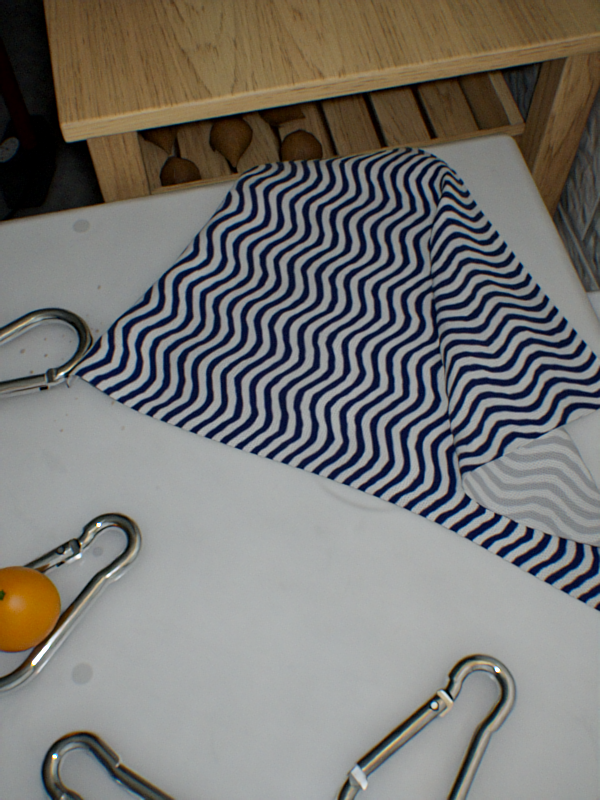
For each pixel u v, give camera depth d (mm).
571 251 929
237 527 582
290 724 523
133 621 553
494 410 605
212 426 614
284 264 680
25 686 535
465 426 596
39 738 521
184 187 859
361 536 577
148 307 650
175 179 905
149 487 596
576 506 576
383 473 596
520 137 891
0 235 700
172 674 537
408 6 746
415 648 543
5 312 665
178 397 626
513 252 685
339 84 713
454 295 648
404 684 533
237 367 637
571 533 567
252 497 591
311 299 665
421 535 577
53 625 529
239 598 559
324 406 621
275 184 715
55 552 562
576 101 802
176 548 575
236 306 662
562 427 606
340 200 710
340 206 707
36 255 690
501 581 562
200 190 720
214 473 600
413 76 723
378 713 525
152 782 500
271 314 658
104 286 675
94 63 719
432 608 554
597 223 859
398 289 668
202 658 542
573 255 926
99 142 723
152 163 956
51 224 705
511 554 569
